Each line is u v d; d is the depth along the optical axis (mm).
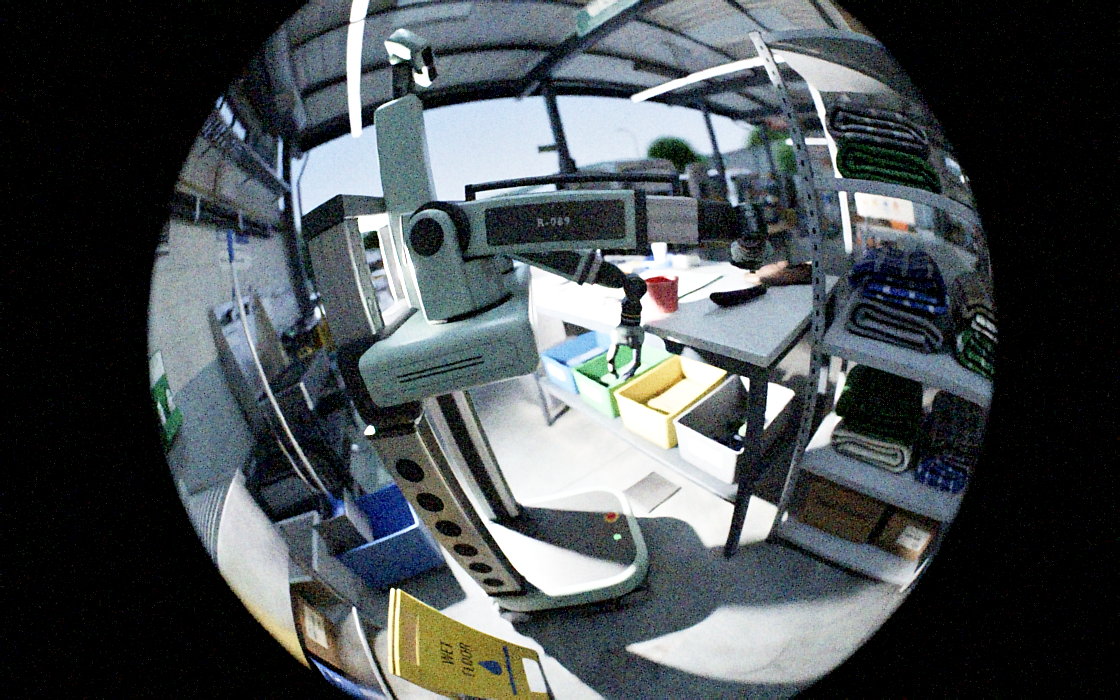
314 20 750
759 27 2631
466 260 527
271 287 2242
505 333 442
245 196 1523
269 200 2388
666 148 32634
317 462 1295
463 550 691
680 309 987
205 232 829
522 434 2105
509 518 1110
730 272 1263
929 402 986
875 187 370
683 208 450
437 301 463
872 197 1997
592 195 445
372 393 446
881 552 476
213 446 674
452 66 3608
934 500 271
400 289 828
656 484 1463
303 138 3174
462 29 2570
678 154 33137
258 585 221
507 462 1859
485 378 459
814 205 532
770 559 852
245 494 450
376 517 1182
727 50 3820
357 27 881
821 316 616
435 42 2671
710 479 1016
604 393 1460
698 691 404
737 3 1960
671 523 1218
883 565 412
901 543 392
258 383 1529
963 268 2175
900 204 1675
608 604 825
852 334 610
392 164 563
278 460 1232
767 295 936
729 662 487
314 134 3421
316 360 1885
